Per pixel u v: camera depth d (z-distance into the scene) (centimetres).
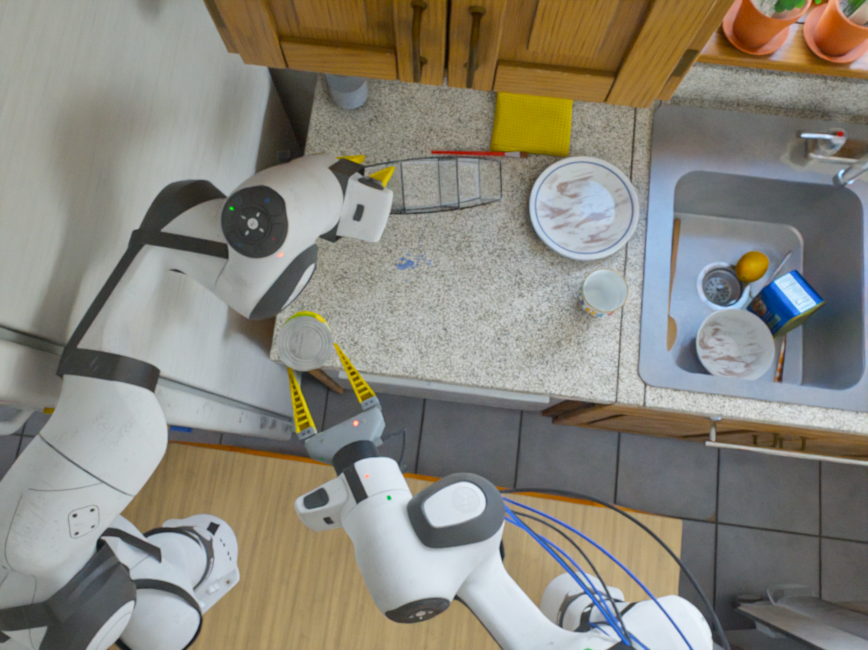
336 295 125.6
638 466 208.4
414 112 133.2
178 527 121.8
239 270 69.2
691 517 205.2
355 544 76.7
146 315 93.6
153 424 67.1
